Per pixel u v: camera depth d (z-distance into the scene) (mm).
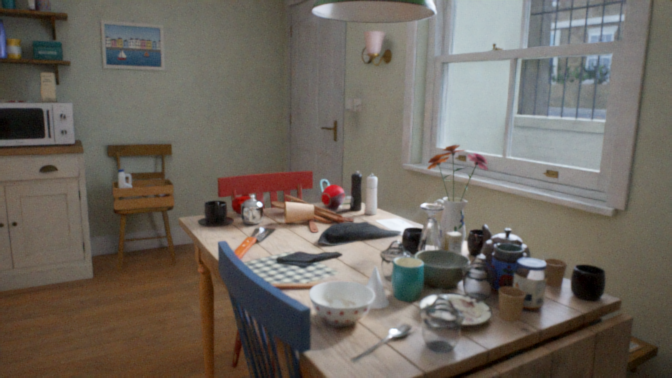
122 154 3554
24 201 2897
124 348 2299
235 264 1059
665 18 1503
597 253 1768
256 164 4159
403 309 1135
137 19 3480
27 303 2746
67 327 2484
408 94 2646
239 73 3945
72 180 3008
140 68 3534
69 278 3082
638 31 1564
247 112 4038
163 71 3636
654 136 1562
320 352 936
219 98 3895
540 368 1003
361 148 3137
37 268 2986
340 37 3269
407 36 2616
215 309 2753
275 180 2180
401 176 2785
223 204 1829
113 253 3652
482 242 1501
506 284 1194
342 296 1129
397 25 2713
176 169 3812
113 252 3650
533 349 1098
